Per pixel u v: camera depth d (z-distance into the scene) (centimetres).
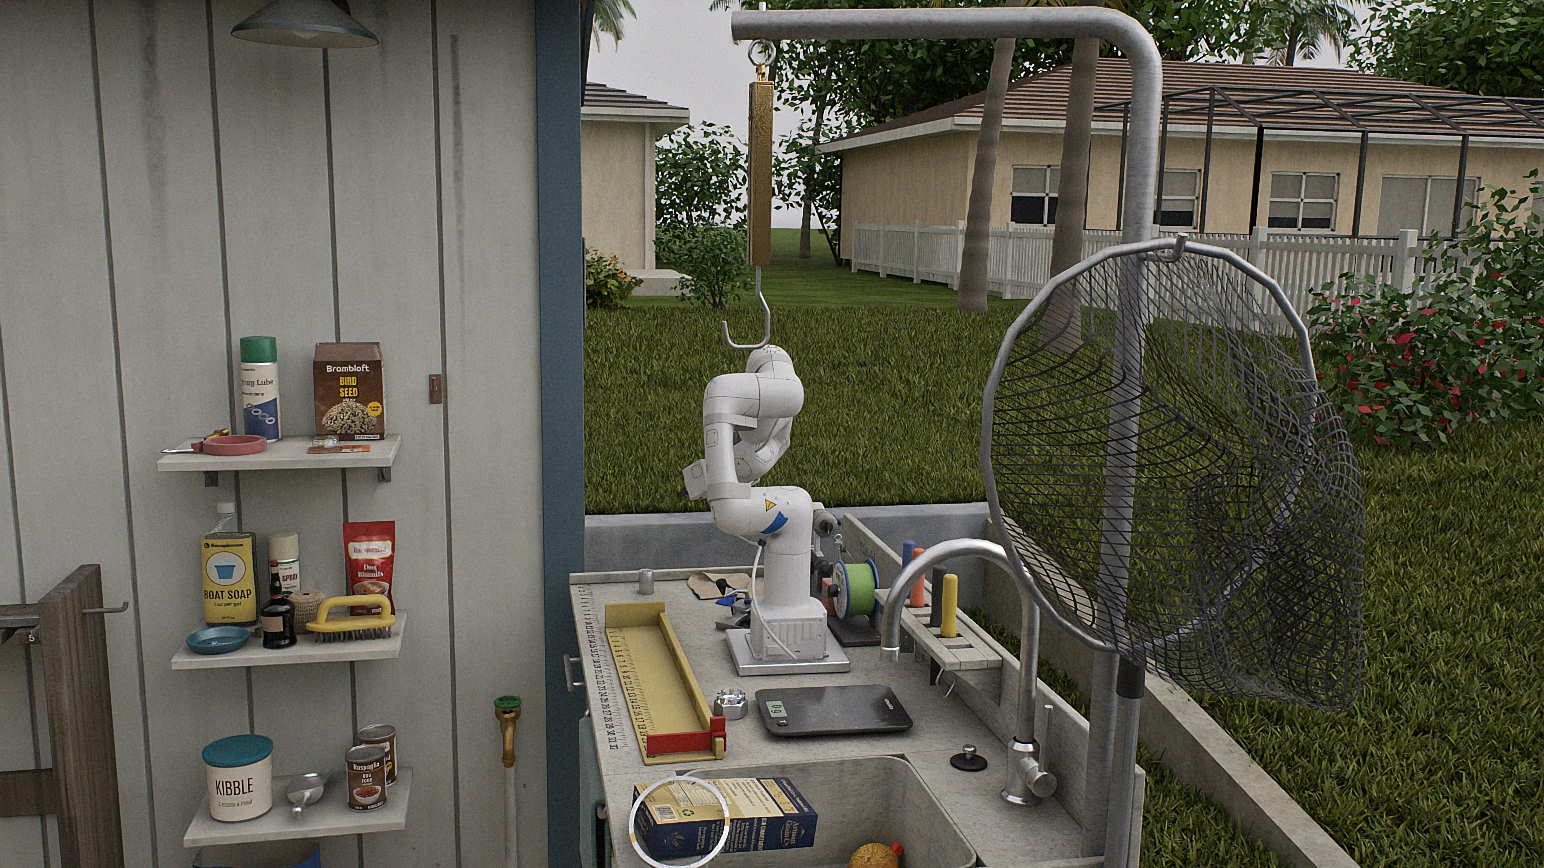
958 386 922.1
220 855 256.1
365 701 260.0
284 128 237.4
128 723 251.1
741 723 187.6
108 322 237.1
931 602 195.1
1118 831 141.2
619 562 534.2
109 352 238.1
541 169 246.7
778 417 215.0
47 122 229.1
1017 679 176.0
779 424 229.4
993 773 172.1
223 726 255.0
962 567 567.4
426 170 243.9
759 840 151.2
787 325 1431.3
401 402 250.8
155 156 233.7
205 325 240.7
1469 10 3863.6
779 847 152.4
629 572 258.1
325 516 251.7
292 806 245.5
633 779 168.4
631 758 174.9
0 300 232.7
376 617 240.9
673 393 905.5
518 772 269.5
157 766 253.7
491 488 257.5
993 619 556.8
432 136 243.0
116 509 243.4
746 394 210.7
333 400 240.0
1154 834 362.3
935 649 184.4
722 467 207.1
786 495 209.2
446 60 241.1
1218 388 914.4
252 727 257.2
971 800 164.0
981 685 181.5
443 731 264.6
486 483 257.1
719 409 209.1
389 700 261.0
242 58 233.8
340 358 239.1
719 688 201.3
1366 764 387.2
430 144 243.2
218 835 233.8
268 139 237.2
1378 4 3894.0
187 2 230.2
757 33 137.7
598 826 193.8
